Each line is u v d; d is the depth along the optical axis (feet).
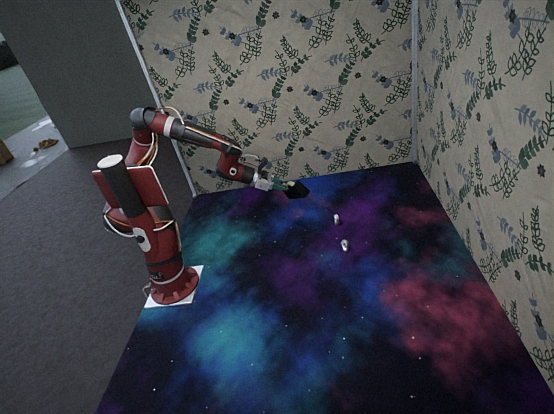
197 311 4.452
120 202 3.995
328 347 3.648
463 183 4.159
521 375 3.034
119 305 8.598
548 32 2.291
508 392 2.948
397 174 6.052
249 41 5.367
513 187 3.021
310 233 5.246
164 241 4.379
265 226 5.637
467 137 3.846
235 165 5.270
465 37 3.533
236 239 5.519
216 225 5.965
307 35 5.268
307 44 5.337
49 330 8.406
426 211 5.087
